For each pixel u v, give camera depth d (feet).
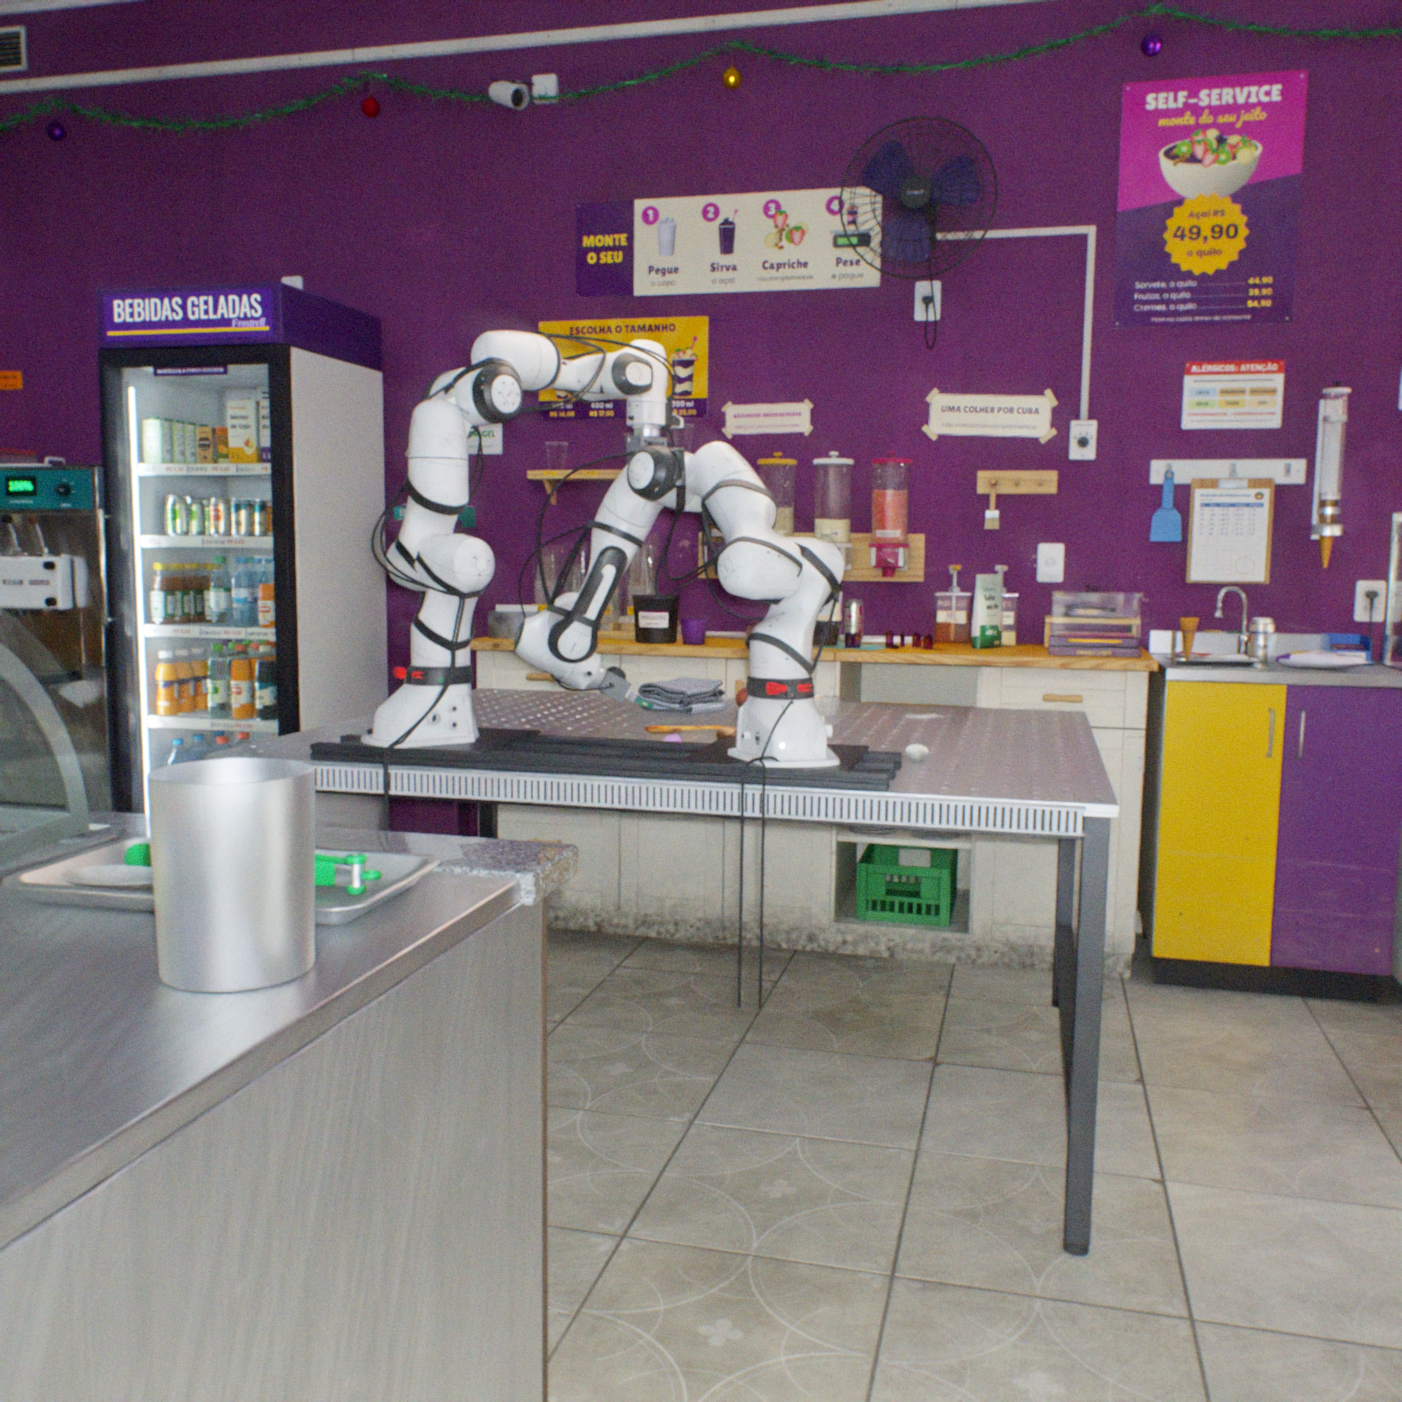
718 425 13.784
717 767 7.343
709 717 10.219
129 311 12.922
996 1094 9.277
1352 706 10.876
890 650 11.998
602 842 12.742
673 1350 6.257
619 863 12.742
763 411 13.644
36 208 15.519
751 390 13.657
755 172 13.398
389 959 2.818
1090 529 12.976
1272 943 11.242
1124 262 12.608
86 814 3.765
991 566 13.252
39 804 14.075
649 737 9.084
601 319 13.969
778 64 13.222
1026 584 13.187
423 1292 3.028
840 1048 10.101
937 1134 8.623
